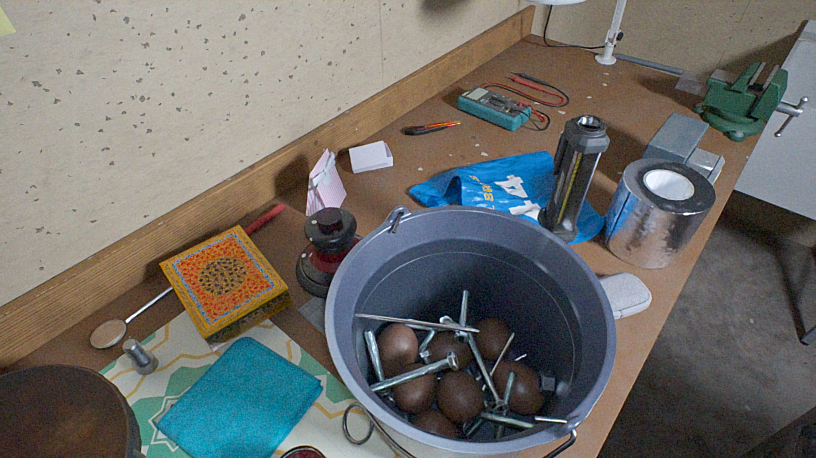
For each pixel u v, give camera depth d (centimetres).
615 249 84.7
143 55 66.2
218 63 75.6
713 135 113.2
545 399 60.3
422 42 115.5
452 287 68.7
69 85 60.9
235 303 71.7
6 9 52.9
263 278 75.1
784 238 211.6
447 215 61.0
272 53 82.8
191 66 72.4
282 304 75.7
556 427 40.8
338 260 76.6
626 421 152.6
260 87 84.1
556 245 56.7
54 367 60.4
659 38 199.8
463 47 127.9
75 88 61.6
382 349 61.4
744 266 199.8
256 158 90.9
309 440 61.9
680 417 153.6
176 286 73.6
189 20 69.0
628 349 71.7
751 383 162.2
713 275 196.2
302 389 66.1
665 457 144.8
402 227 59.6
